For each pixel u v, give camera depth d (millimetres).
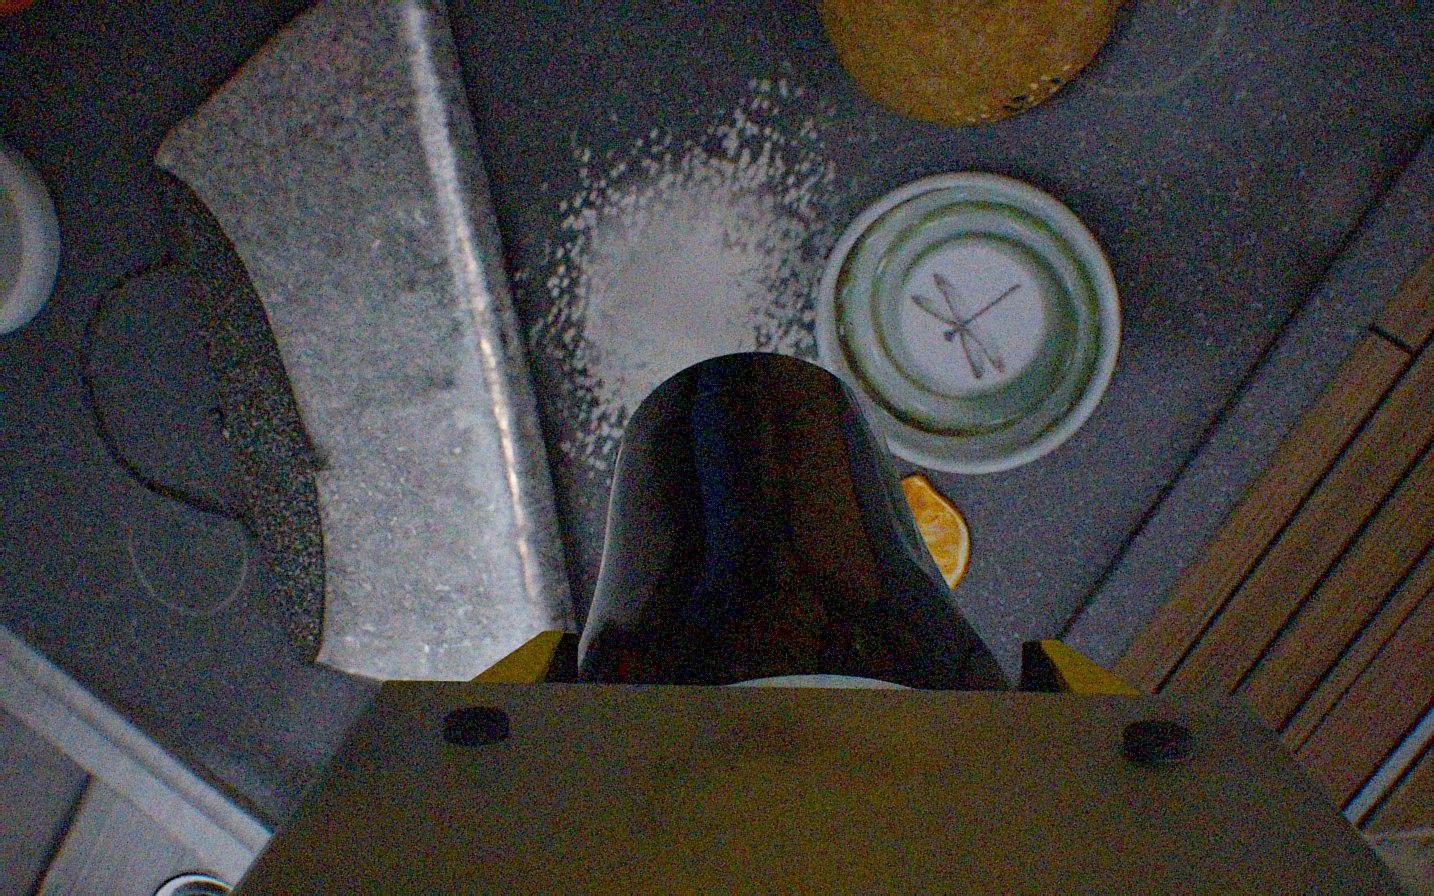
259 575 680
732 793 145
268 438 641
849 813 140
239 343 637
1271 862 131
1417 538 1411
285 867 129
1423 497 1403
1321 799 144
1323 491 1428
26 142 675
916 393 566
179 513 687
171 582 696
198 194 631
